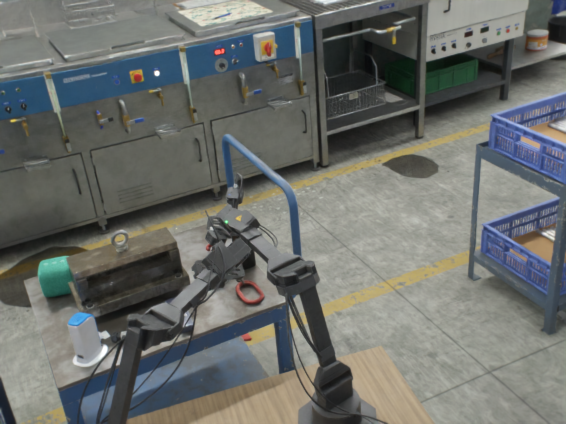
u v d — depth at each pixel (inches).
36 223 138.38
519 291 111.77
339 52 194.71
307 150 160.02
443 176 156.16
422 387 101.02
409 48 173.71
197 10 152.75
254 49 143.51
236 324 78.50
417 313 115.33
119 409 63.53
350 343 110.15
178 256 81.57
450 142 171.13
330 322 114.96
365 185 155.47
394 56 203.66
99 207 143.13
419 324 112.91
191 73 139.52
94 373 72.71
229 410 74.99
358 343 110.01
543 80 200.81
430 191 150.69
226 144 91.41
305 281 66.63
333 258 131.18
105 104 134.59
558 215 99.30
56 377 72.76
